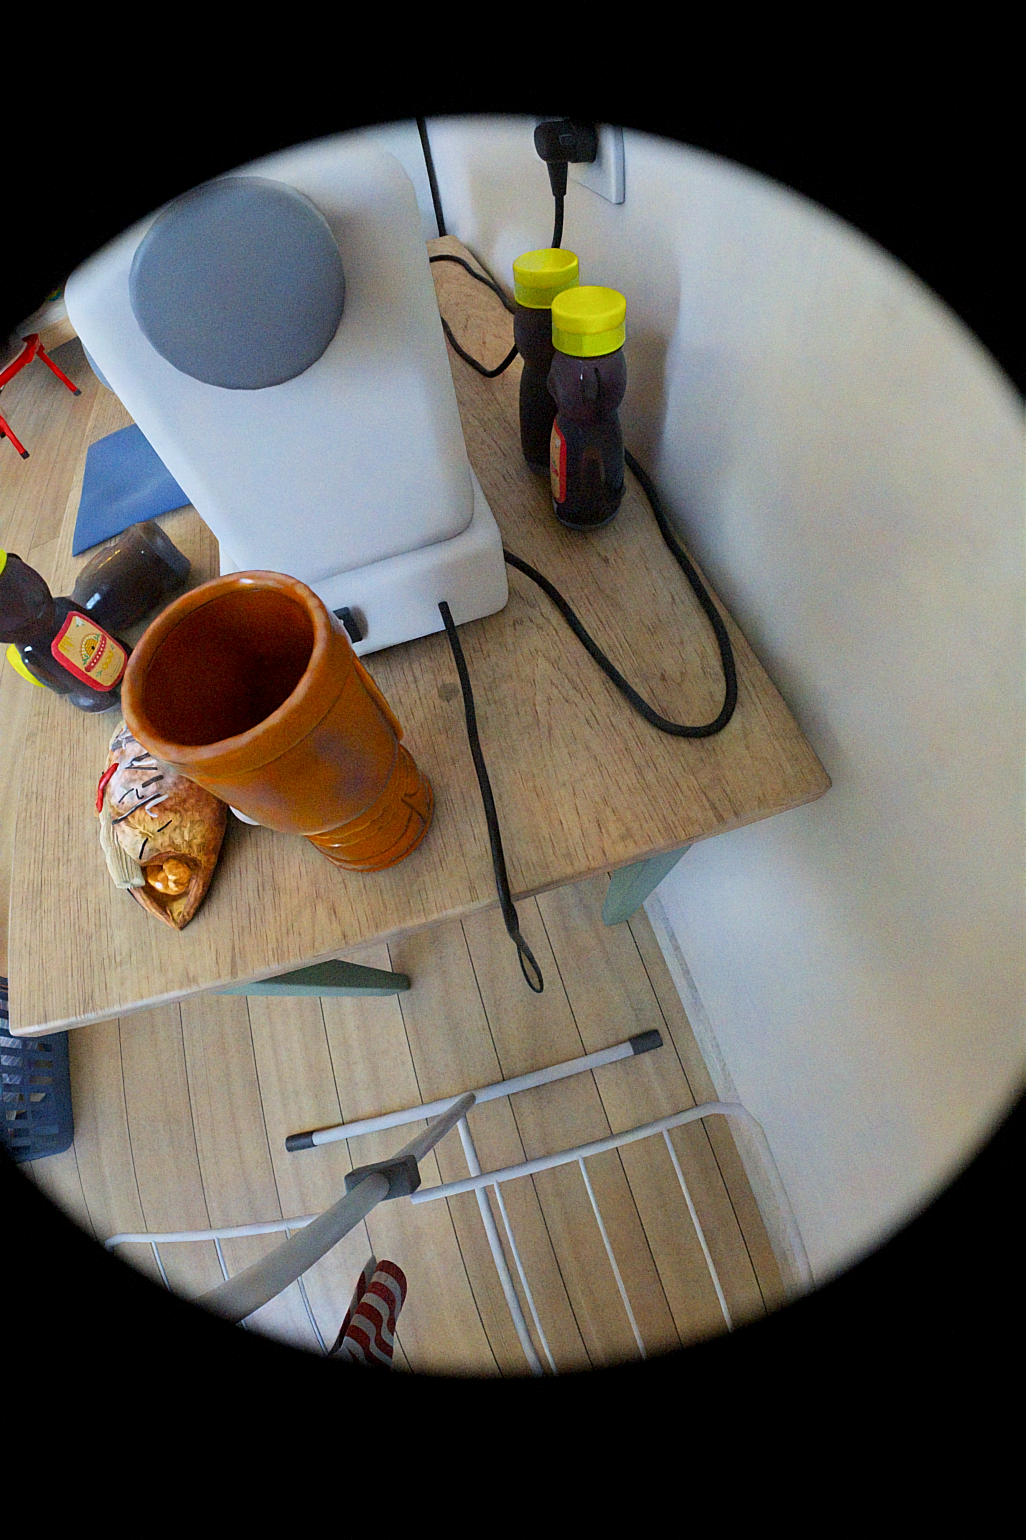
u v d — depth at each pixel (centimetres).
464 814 31.8
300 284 15.3
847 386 21.3
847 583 26.0
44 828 35.0
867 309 18.3
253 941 30.1
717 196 22.8
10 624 29.1
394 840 28.2
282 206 13.2
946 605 20.5
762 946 51.8
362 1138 87.8
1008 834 20.4
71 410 214.3
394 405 22.3
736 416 29.9
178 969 29.8
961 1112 26.3
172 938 30.7
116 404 59.6
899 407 19.1
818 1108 47.7
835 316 20.1
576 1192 80.7
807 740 31.2
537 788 31.9
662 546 38.6
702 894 66.2
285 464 23.1
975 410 15.8
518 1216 80.1
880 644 25.1
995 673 19.1
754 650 37.2
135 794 28.6
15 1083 86.8
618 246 34.3
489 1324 72.9
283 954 29.6
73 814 35.2
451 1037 93.4
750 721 32.0
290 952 29.6
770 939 49.4
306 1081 92.7
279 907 30.8
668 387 35.9
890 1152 35.4
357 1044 94.6
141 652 18.4
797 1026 48.3
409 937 101.7
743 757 31.1
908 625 23.0
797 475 26.8
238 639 21.9
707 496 36.4
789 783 30.1
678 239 27.8
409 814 28.2
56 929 31.7
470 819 31.6
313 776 19.2
